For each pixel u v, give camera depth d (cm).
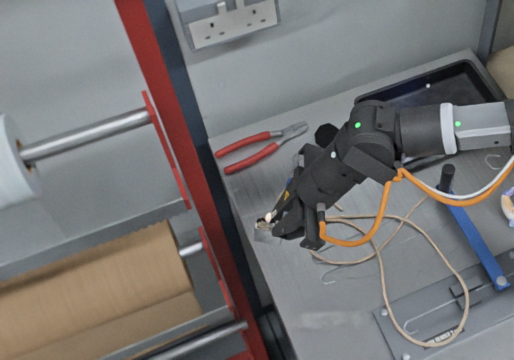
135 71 109.9
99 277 99.1
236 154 124.6
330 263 113.0
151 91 90.0
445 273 112.5
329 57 127.9
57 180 121.1
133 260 100.5
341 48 127.5
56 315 97.4
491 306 108.4
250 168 123.0
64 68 103.4
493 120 76.9
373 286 110.9
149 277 100.8
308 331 106.5
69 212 129.0
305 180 86.0
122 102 113.8
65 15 96.5
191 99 119.9
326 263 113.0
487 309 108.2
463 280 109.5
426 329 106.1
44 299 97.1
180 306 107.5
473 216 118.6
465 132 77.0
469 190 121.5
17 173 73.5
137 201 135.5
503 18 142.5
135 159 125.9
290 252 114.0
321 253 114.0
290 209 93.4
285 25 116.7
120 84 110.6
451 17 134.7
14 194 74.6
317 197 85.7
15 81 101.3
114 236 83.0
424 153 78.8
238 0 101.3
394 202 119.8
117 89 111.1
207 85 119.5
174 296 104.6
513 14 143.0
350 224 116.7
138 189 132.8
